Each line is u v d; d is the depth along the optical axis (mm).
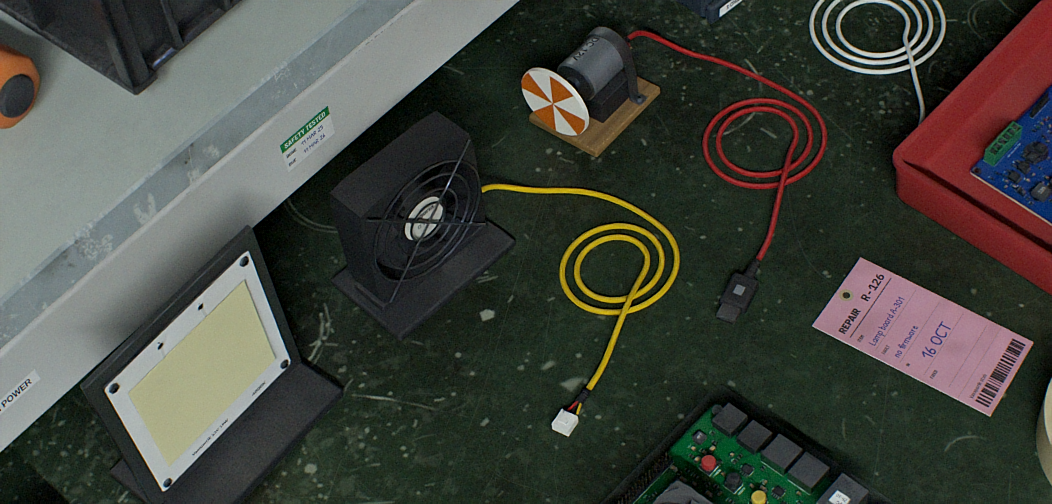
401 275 848
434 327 851
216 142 469
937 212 849
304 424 810
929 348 807
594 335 837
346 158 935
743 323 832
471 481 788
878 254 851
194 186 780
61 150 463
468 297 861
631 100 932
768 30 968
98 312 767
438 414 815
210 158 470
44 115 473
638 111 930
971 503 748
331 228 902
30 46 495
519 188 897
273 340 799
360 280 848
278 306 792
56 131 468
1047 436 741
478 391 822
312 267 885
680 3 991
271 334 795
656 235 875
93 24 468
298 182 846
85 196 449
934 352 805
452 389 824
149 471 764
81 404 841
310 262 888
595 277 861
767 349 820
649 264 860
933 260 844
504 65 971
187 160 462
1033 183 862
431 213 834
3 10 496
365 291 856
